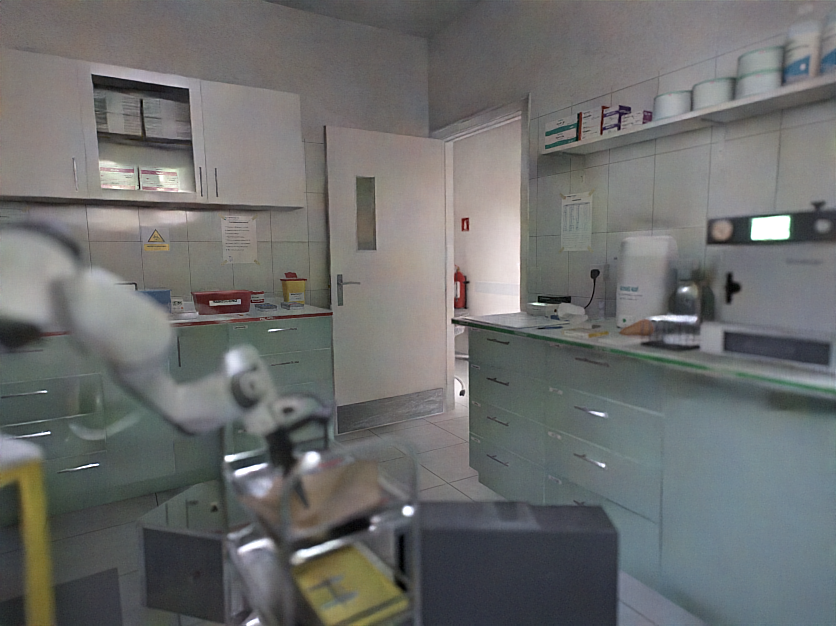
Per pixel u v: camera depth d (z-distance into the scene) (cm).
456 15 354.7
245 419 111.2
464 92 356.6
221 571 176.8
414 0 333.3
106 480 261.4
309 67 350.3
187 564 181.0
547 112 291.0
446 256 397.6
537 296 307.0
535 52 297.1
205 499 200.0
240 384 101.9
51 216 287.6
